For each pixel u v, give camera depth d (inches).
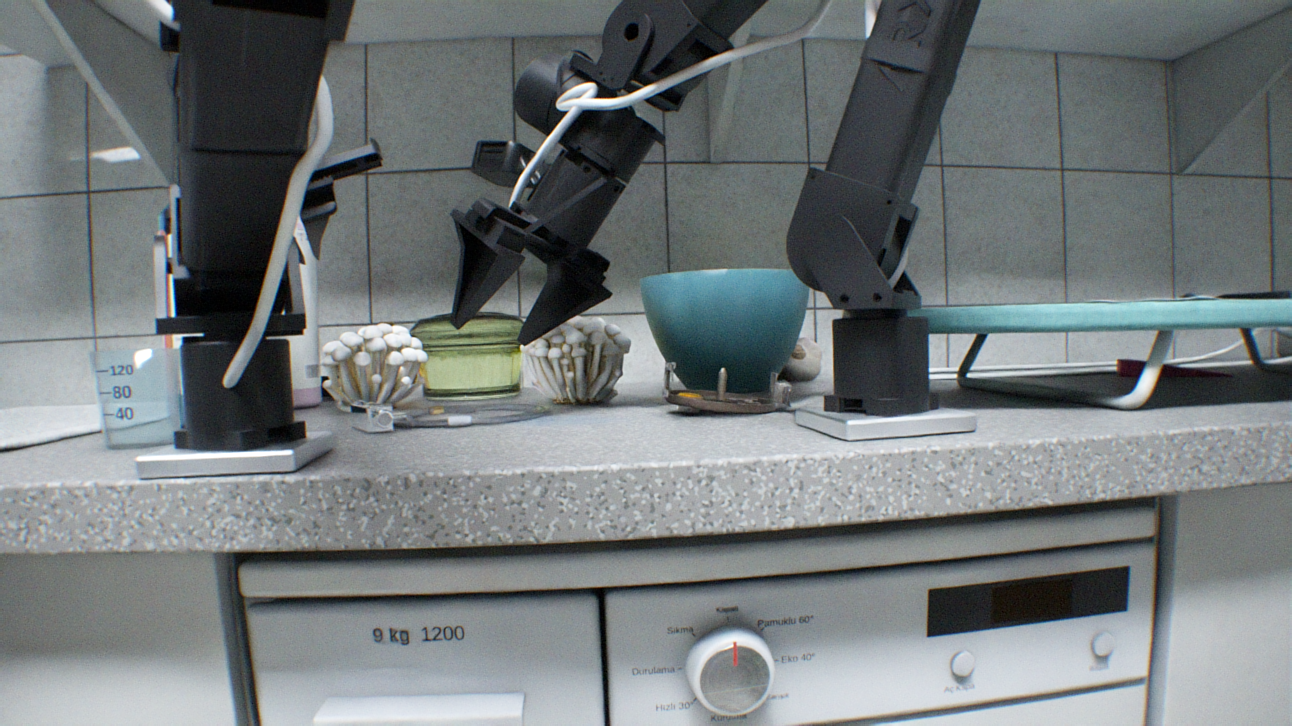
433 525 14.93
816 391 30.36
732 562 17.44
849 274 17.26
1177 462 16.31
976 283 41.34
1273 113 42.50
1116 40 38.85
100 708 16.05
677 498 15.32
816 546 17.62
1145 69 41.55
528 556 17.17
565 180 21.64
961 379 29.56
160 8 11.99
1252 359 31.60
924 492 15.77
